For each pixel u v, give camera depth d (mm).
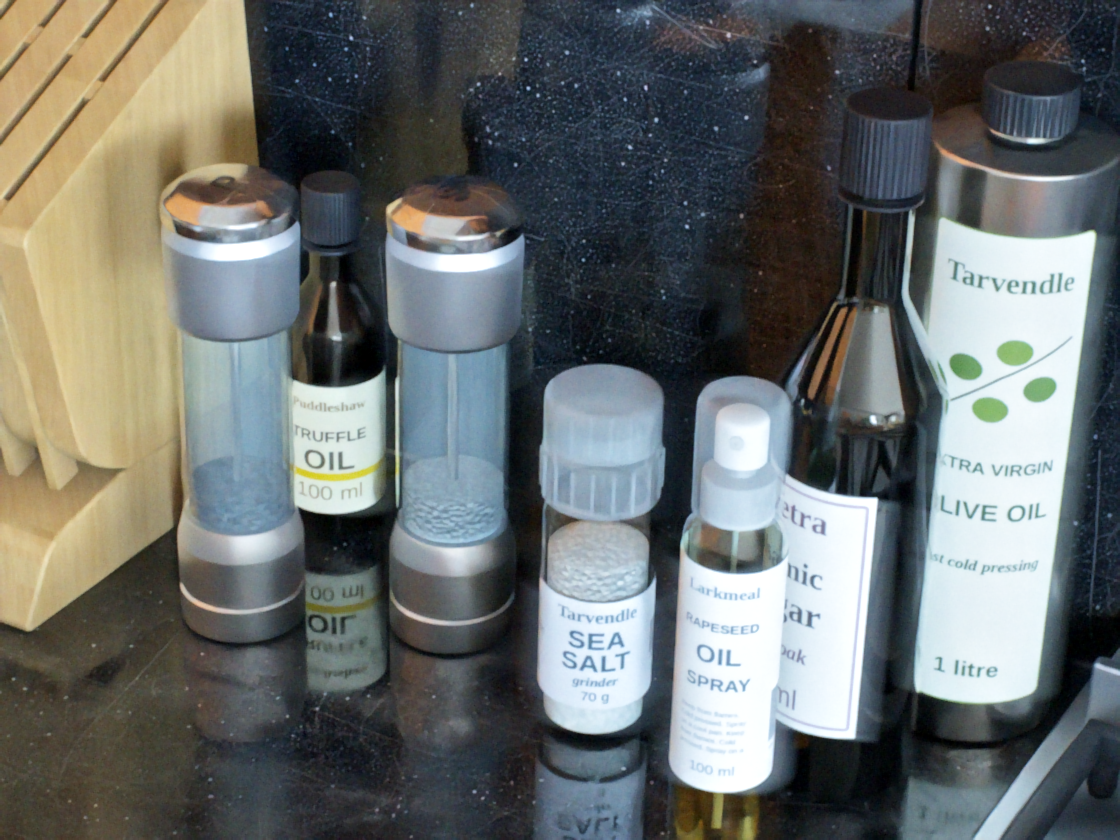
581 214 1213
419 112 1234
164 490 1245
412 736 1126
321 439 1226
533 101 1201
